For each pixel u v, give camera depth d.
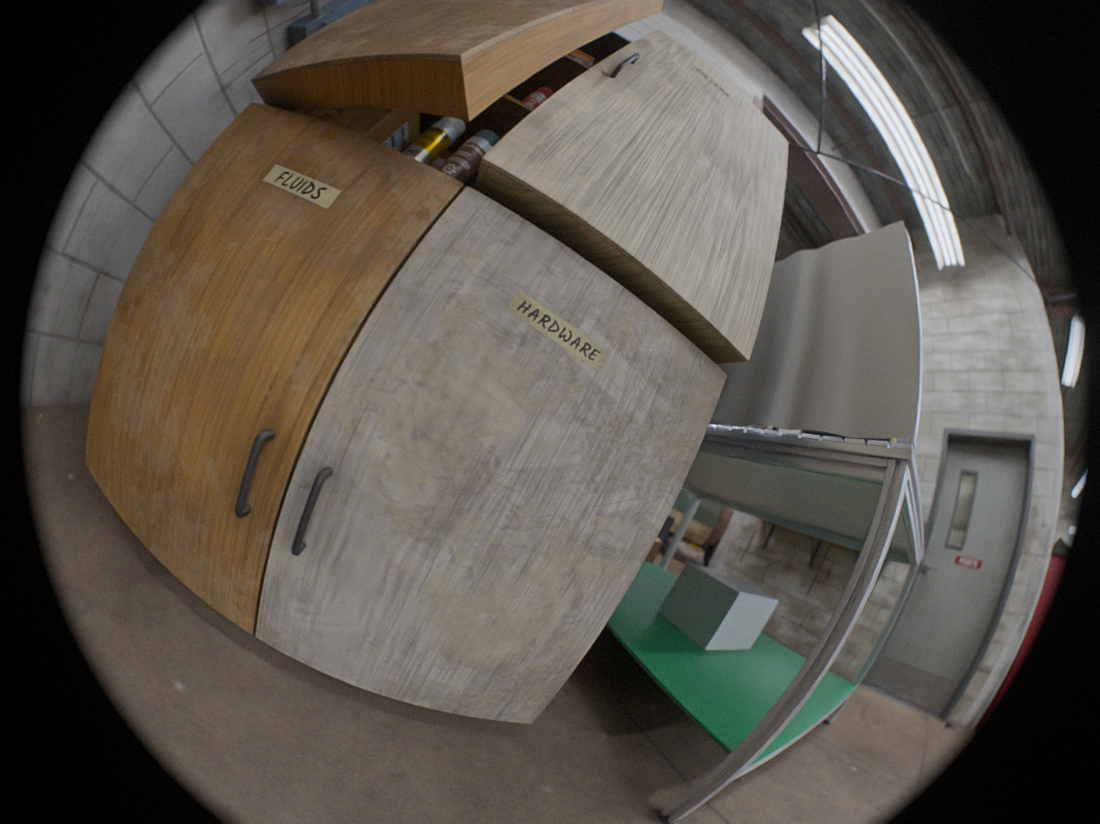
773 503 1.350
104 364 0.179
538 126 0.418
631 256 0.479
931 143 0.821
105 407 0.184
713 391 0.595
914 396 0.356
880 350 0.468
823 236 3.082
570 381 0.495
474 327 0.446
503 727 0.505
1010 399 0.676
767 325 0.844
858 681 0.642
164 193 0.296
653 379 0.545
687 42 1.114
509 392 0.465
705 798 0.251
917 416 0.355
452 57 0.218
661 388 0.552
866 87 0.698
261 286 0.333
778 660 0.907
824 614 1.668
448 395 0.437
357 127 0.439
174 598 0.241
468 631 0.449
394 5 0.248
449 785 0.280
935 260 1.576
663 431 0.555
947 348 1.422
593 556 0.518
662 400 0.553
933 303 1.615
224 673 0.214
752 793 0.302
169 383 0.271
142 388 0.240
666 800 0.325
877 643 0.689
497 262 0.453
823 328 0.634
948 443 1.303
